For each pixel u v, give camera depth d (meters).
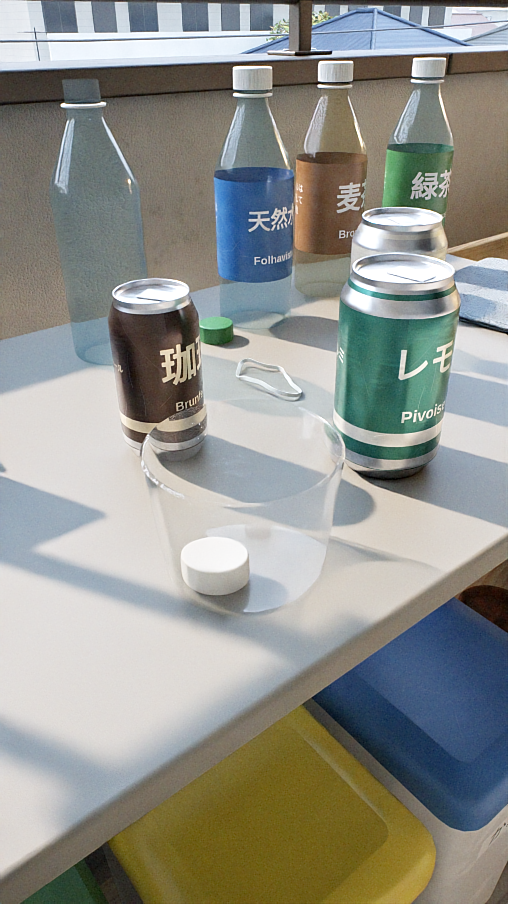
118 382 0.423
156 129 0.813
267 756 0.760
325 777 0.738
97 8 24.990
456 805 0.728
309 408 0.510
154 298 0.401
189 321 0.404
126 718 0.282
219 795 0.722
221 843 0.679
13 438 0.476
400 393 0.388
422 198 0.716
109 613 0.333
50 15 24.114
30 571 0.359
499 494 0.415
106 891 1.098
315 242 0.685
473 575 0.371
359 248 0.486
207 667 0.304
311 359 0.585
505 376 0.554
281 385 0.543
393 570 0.358
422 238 0.469
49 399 0.525
